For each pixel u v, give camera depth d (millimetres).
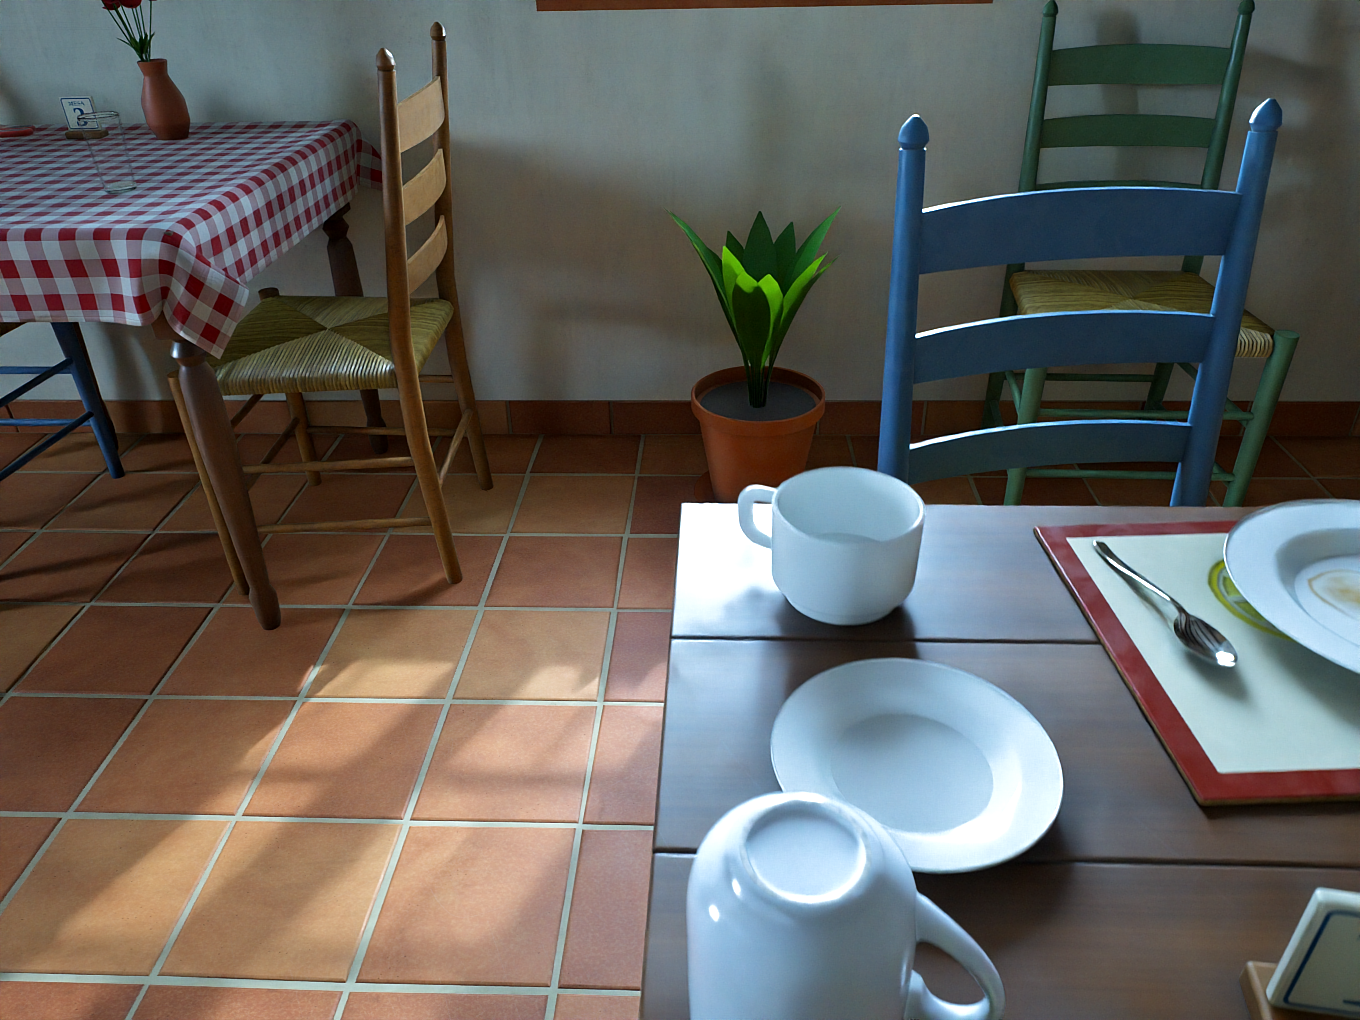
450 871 1362
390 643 1786
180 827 1437
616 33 1986
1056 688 562
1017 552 678
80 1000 1212
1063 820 482
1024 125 2047
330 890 1340
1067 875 455
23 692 1696
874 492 648
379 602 1891
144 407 2476
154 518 2168
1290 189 2092
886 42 1974
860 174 2111
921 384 2361
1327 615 597
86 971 1246
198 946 1272
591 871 1358
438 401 2435
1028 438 1107
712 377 2146
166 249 1391
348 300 2002
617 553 2018
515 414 2441
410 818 1446
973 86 2011
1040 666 578
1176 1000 403
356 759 1545
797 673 577
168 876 1365
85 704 1664
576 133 2090
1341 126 2023
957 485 2221
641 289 2265
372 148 2091
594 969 1234
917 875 457
